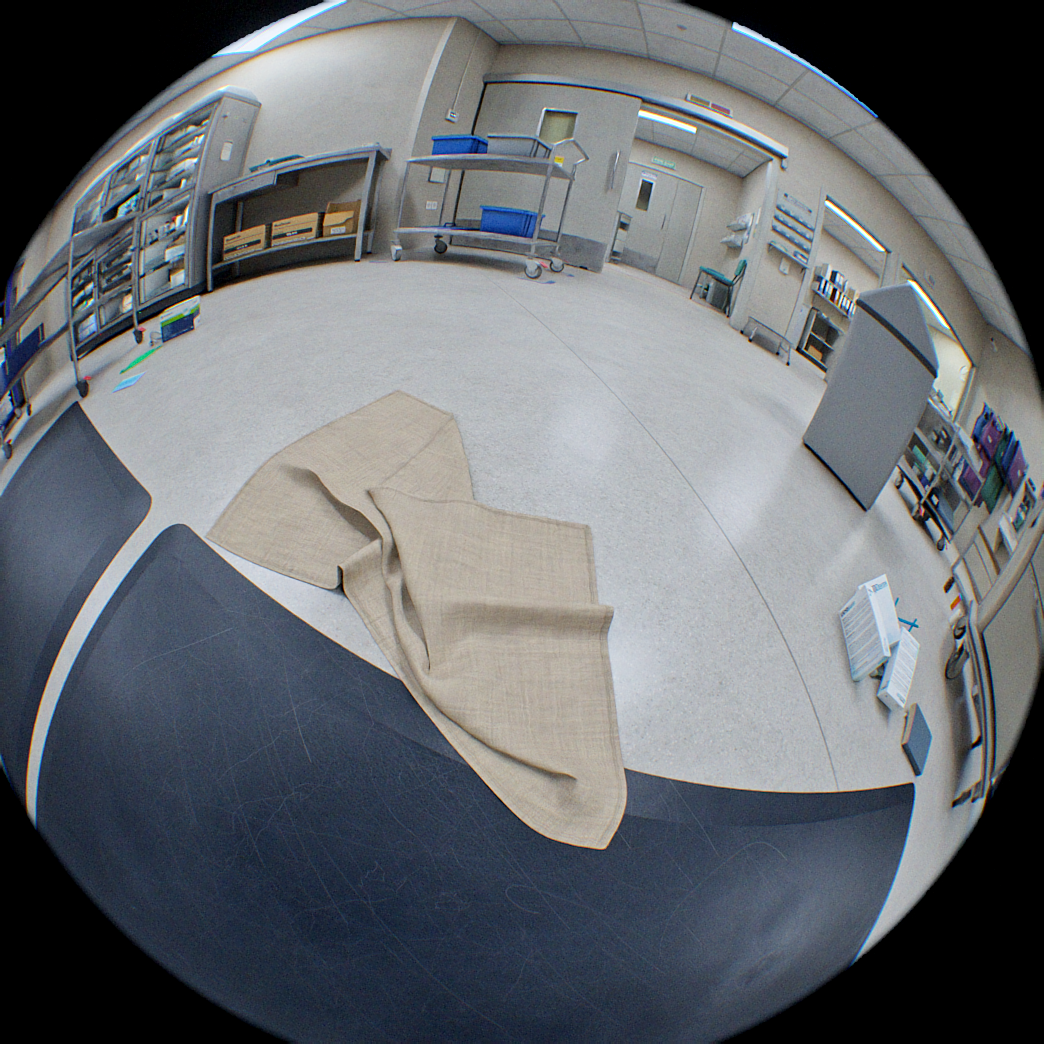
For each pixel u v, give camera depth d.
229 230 1.505
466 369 0.779
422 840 0.224
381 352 0.801
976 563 0.941
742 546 0.544
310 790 0.231
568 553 0.474
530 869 0.215
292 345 0.814
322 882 0.167
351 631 0.360
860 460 0.763
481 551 0.452
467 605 0.368
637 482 0.600
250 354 0.774
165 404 0.591
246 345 0.821
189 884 0.088
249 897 0.119
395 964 0.112
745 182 2.492
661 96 0.945
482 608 0.372
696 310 2.551
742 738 0.323
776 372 1.736
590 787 0.263
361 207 1.560
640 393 0.854
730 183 2.784
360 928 0.139
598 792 0.265
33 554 0.202
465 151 1.280
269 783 0.222
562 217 1.809
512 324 1.056
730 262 3.537
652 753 0.314
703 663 0.392
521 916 0.176
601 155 1.757
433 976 0.108
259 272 1.956
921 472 0.990
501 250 2.818
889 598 0.406
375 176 1.689
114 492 0.378
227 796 0.194
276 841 0.182
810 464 0.875
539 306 1.286
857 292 2.656
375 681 0.326
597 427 0.695
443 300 1.182
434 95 1.115
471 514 0.479
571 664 0.375
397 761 0.272
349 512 0.462
